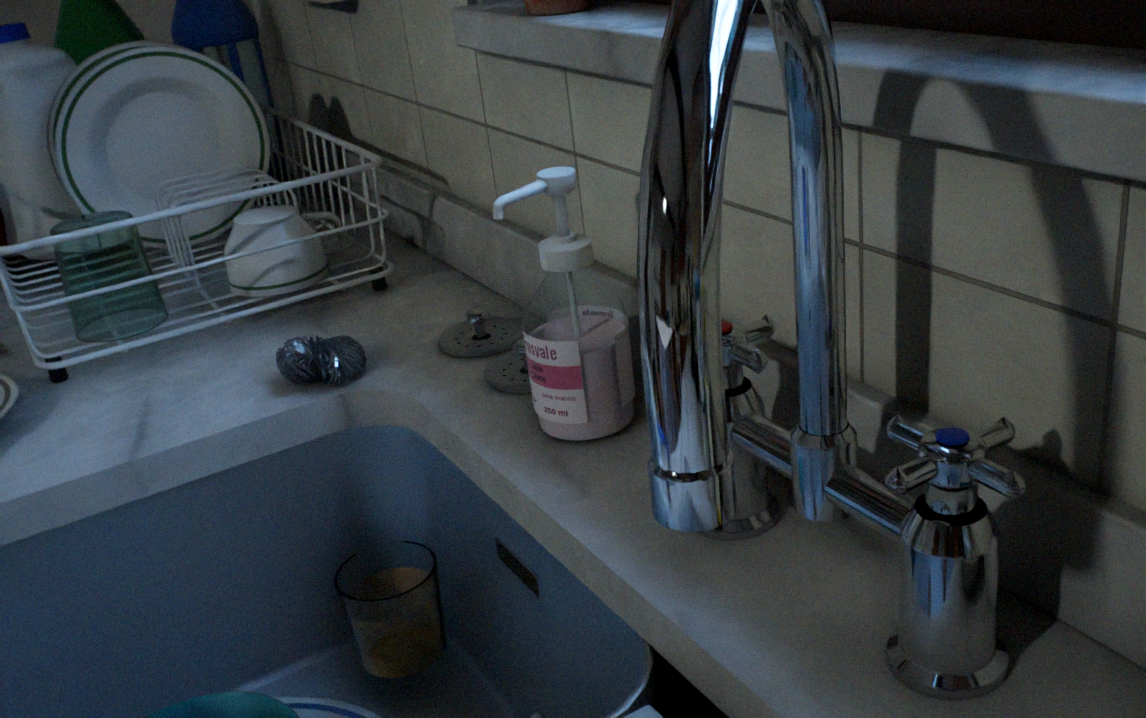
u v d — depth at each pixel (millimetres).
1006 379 523
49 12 1655
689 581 581
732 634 539
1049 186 470
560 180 675
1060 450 508
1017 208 488
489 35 832
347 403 841
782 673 510
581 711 697
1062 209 468
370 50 1125
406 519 877
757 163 637
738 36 310
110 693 807
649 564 598
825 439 524
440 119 1022
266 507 835
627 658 620
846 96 526
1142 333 453
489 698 823
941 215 527
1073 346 484
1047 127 436
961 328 538
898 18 591
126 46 1100
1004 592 547
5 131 1077
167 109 1095
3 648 761
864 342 603
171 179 1098
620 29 683
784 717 485
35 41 1657
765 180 635
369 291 1037
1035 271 490
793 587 568
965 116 469
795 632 536
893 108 503
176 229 1127
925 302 554
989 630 482
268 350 929
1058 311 486
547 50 763
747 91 589
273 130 1260
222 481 813
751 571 584
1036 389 510
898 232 556
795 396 651
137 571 796
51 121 1087
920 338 565
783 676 509
